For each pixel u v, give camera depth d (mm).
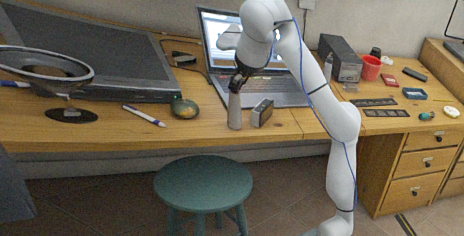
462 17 2311
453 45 2224
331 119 974
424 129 1754
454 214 2480
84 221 1644
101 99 1151
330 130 995
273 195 2059
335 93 1663
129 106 1154
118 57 1239
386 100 1772
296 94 1516
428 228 2290
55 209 1656
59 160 1722
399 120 1688
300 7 1728
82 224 1635
